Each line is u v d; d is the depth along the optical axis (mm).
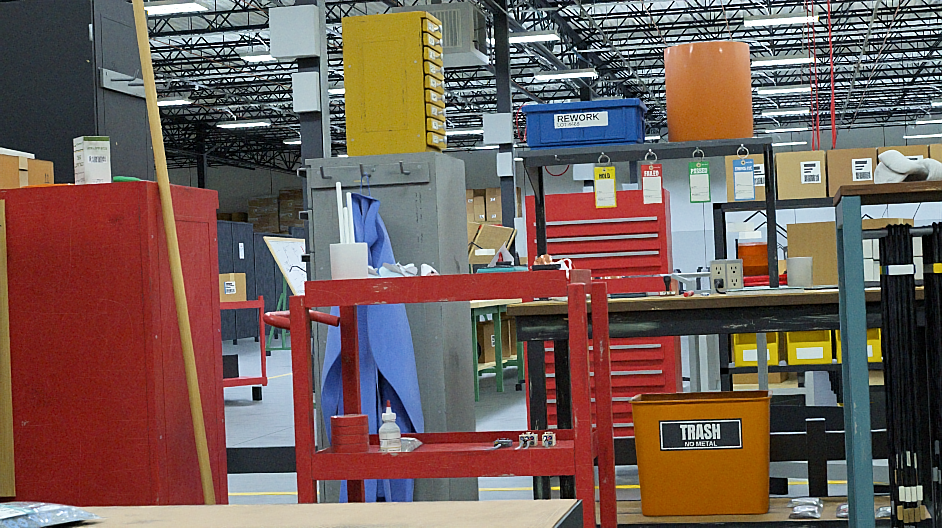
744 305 4571
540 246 5302
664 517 4809
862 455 3119
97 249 3624
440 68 5078
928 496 5023
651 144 4936
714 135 4932
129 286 3610
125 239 3612
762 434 4765
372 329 4751
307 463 3438
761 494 4773
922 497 3288
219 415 3992
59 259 3641
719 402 4781
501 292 3361
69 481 3635
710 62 4935
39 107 5166
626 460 5302
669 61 5018
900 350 3171
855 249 3123
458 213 5200
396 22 4922
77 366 3632
